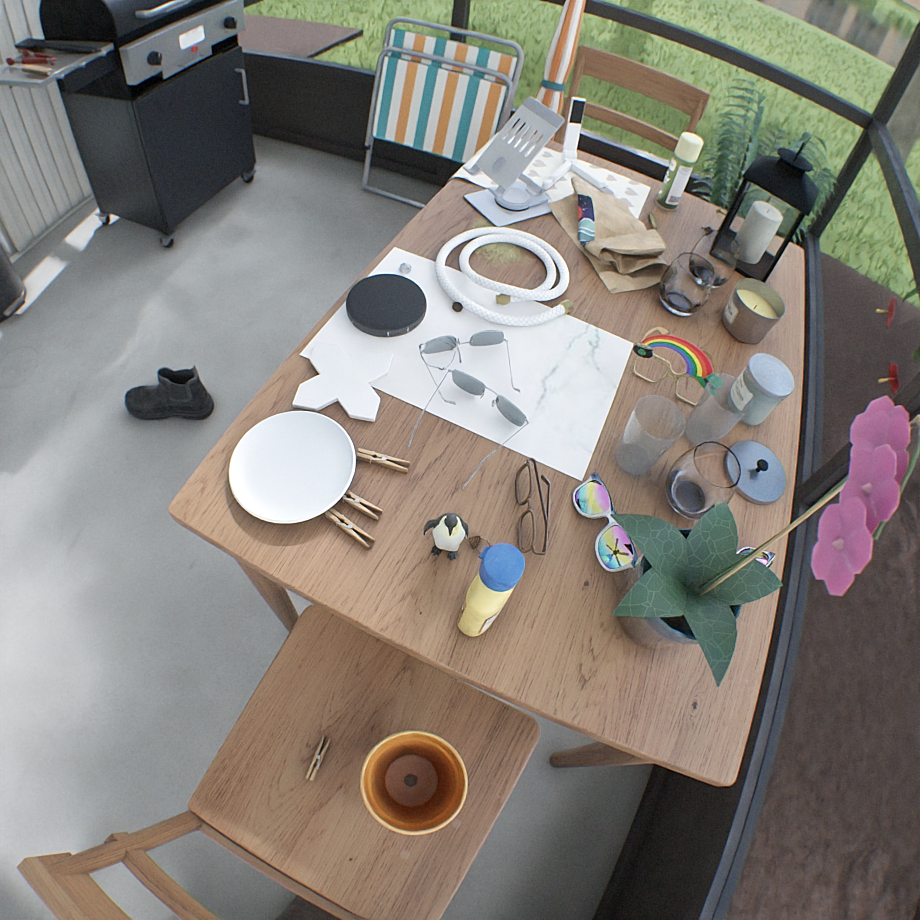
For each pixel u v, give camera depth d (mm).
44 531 1372
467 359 873
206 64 1639
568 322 940
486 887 1055
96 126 1606
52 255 1963
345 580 675
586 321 949
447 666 633
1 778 1011
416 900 688
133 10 1260
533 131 962
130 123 1539
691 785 1035
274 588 981
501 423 816
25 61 1205
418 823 677
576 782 1199
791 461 839
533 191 1108
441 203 1091
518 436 808
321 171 2357
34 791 1016
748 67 1432
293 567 676
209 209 2160
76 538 1377
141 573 1355
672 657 658
